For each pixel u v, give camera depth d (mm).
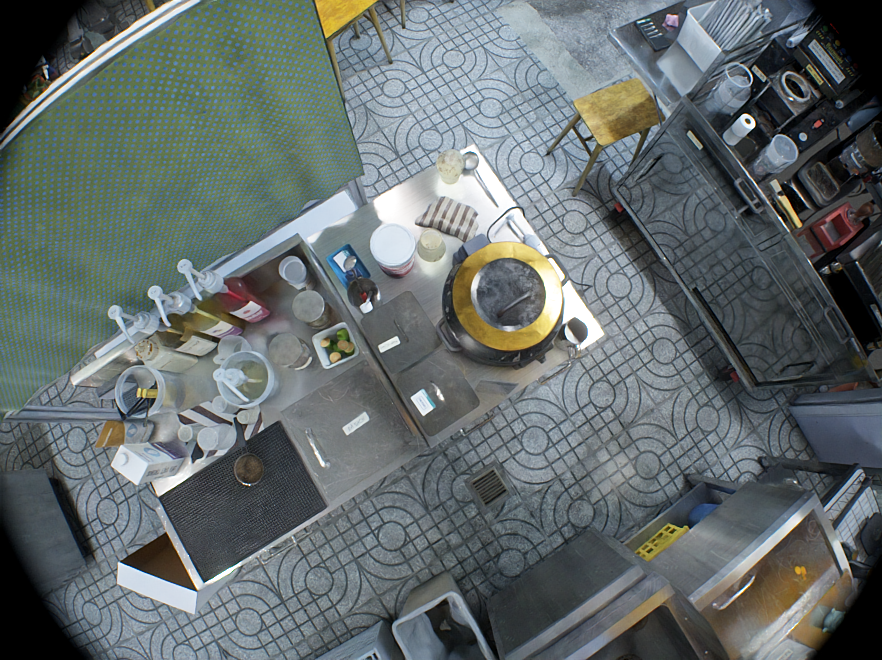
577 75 2366
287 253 1133
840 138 1342
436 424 1076
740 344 1799
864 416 1606
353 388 1188
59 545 1643
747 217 1392
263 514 1115
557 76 2362
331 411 1176
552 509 1944
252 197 1024
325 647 1807
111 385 1098
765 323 1600
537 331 1021
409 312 1126
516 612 1528
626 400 2042
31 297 809
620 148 2287
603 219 2207
